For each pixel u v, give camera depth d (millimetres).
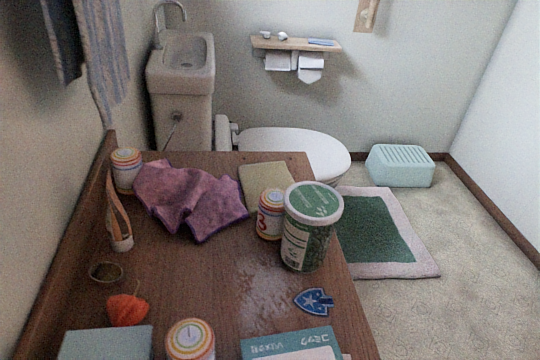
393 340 1348
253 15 1680
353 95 2003
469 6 1787
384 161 2034
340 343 466
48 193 458
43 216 444
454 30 1852
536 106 1703
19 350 375
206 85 1035
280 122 2046
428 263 1646
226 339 456
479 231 1867
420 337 1367
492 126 1970
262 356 415
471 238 1820
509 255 1751
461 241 1797
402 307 1464
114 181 675
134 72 978
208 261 550
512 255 1753
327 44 1700
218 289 513
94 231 575
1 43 360
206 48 1246
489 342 1378
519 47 1793
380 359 454
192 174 644
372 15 1682
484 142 2029
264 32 1673
